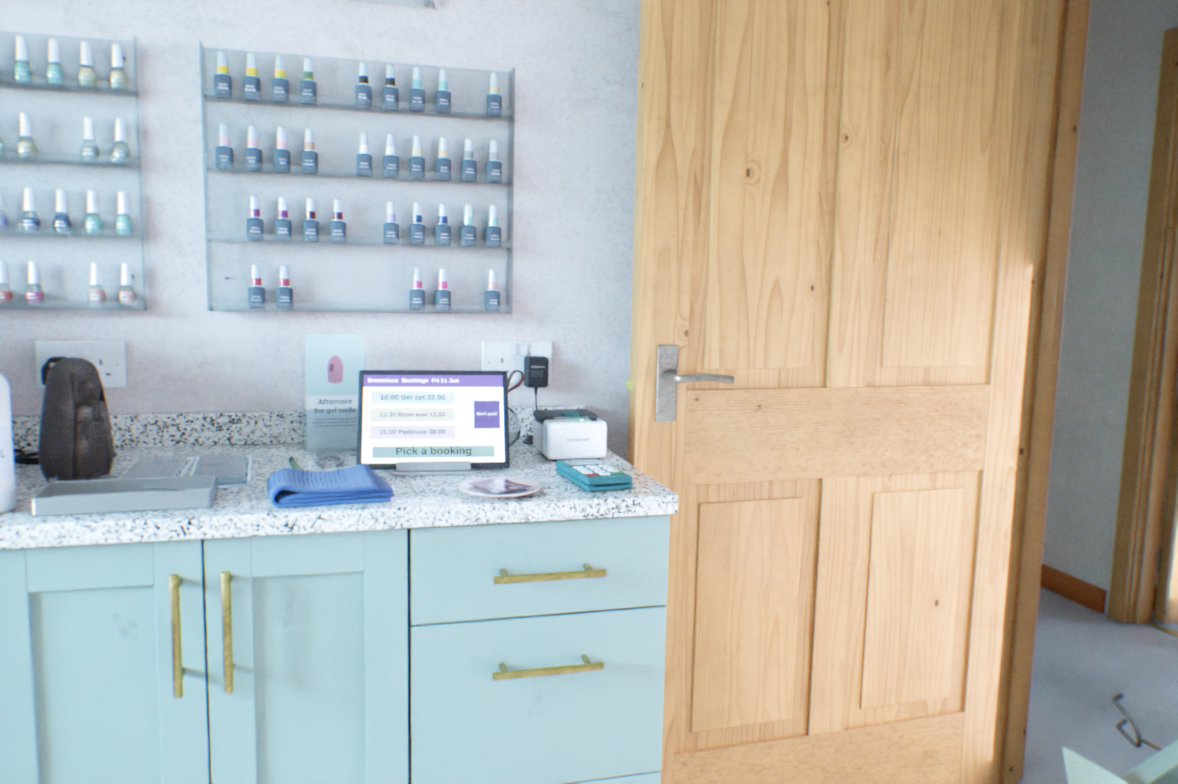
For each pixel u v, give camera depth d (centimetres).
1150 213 318.3
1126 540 329.7
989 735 214.4
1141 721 257.7
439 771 137.5
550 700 140.9
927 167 190.4
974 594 207.7
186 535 122.2
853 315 189.1
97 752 124.8
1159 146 314.5
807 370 188.5
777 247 182.4
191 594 124.7
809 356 187.7
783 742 197.2
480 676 137.3
